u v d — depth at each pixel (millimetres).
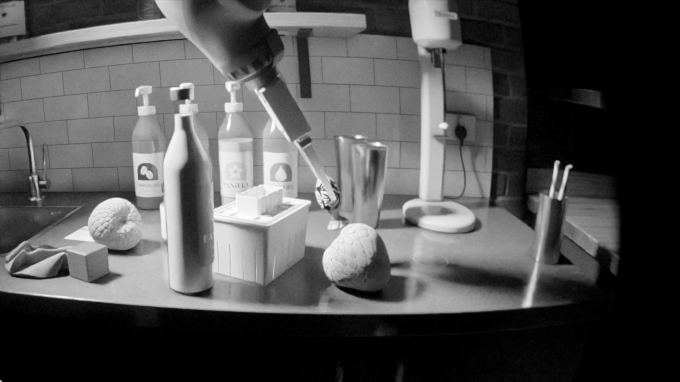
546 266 545
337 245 610
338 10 1024
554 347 460
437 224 793
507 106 901
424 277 618
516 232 721
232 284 695
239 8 531
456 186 1023
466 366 536
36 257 826
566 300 425
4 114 1427
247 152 1032
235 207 746
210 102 1209
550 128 842
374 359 591
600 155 760
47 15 1297
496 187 981
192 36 608
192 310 637
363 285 586
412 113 1021
